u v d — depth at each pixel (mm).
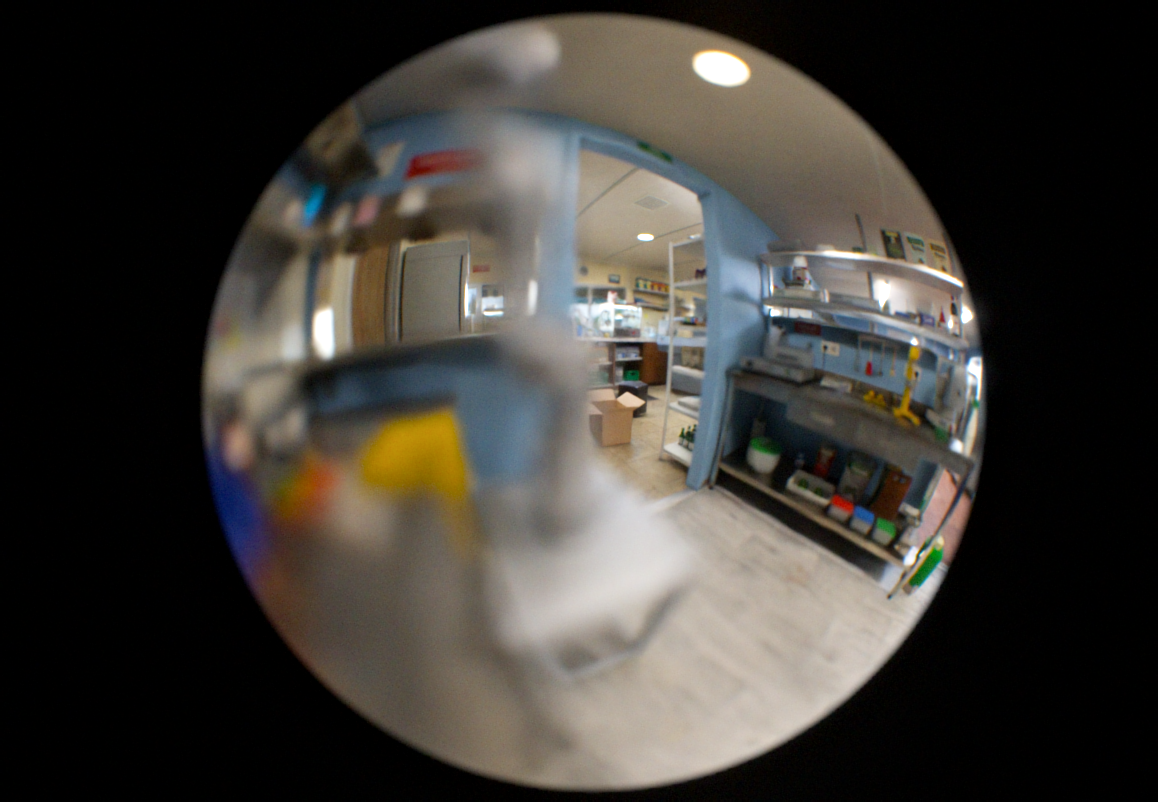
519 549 335
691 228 2272
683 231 2411
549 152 589
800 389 917
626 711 272
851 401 701
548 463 314
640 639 450
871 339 725
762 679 243
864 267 589
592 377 299
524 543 350
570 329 283
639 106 428
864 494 776
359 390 560
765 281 1419
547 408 298
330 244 319
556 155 606
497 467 880
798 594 574
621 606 245
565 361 266
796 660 242
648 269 4587
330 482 193
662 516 1356
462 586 223
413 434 395
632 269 4453
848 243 873
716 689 287
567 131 564
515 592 252
